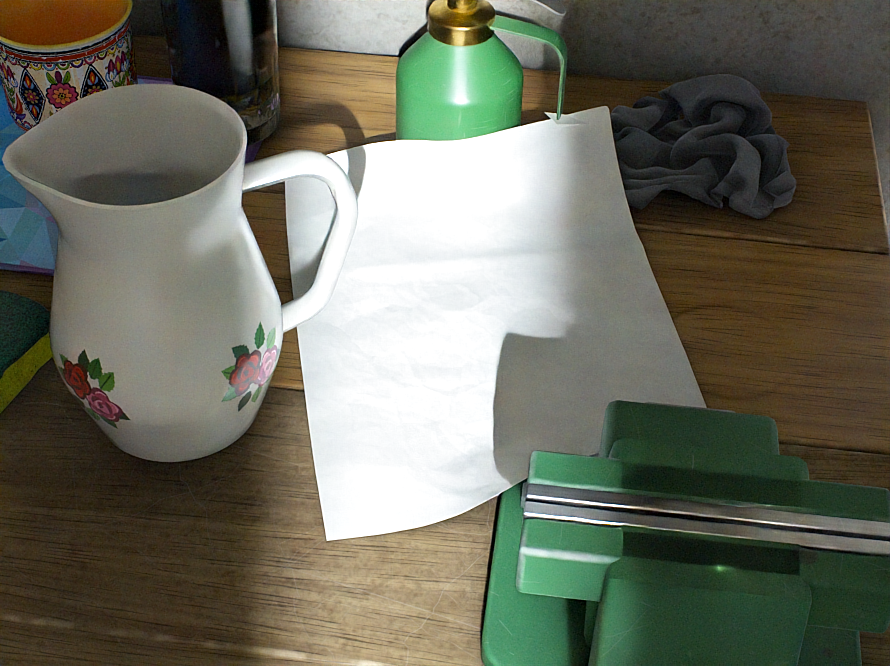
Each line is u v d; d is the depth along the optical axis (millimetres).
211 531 692
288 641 647
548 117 952
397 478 719
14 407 749
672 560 529
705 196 873
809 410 761
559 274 836
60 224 629
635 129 896
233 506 704
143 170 694
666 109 935
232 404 689
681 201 889
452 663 641
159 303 642
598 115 875
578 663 625
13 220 858
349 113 950
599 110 874
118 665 667
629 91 977
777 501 551
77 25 932
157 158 690
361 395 760
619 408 660
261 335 686
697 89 918
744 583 522
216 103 660
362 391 762
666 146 907
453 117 844
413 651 645
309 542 689
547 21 986
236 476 718
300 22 1012
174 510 701
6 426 739
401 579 674
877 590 521
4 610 655
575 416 753
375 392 762
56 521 694
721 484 556
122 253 623
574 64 1007
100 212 604
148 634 648
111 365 660
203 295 650
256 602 662
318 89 970
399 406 755
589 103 965
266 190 890
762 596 518
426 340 793
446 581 674
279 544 687
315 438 737
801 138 942
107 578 670
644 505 548
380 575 675
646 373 777
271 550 685
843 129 951
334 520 698
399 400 758
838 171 916
